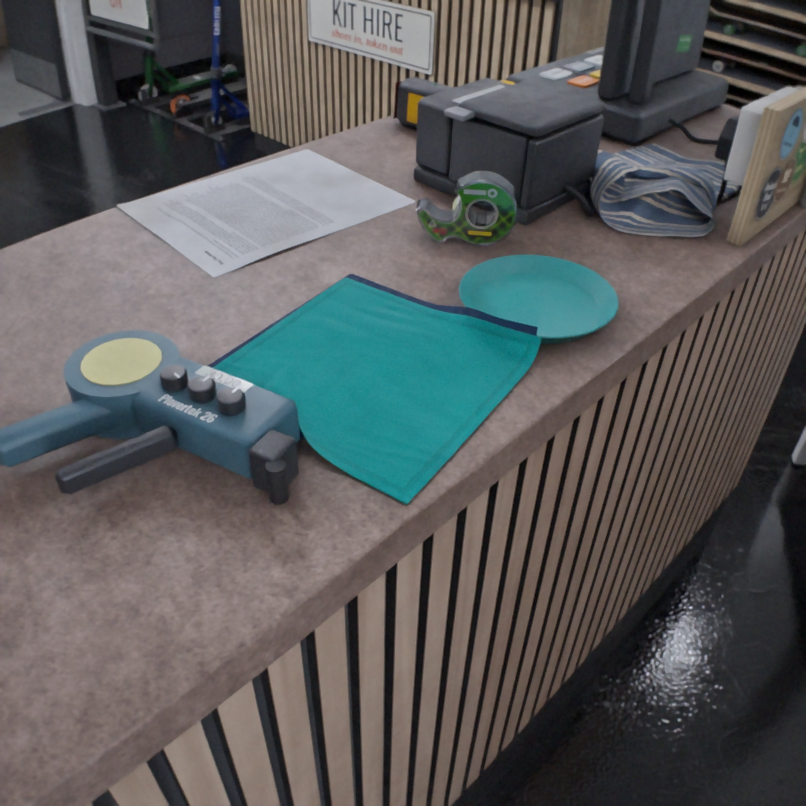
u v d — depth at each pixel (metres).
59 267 0.774
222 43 4.305
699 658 1.454
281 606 0.461
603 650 1.386
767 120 0.749
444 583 0.639
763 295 0.983
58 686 0.414
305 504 0.526
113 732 0.395
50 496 0.527
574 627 1.074
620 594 1.203
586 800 1.238
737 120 0.830
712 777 1.262
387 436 0.579
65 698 0.409
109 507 0.521
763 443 1.943
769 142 0.759
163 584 0.472
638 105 1.057
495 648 0.838
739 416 1.238
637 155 1.036
